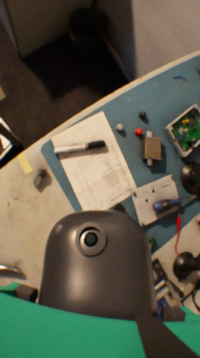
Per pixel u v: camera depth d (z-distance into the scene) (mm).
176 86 587
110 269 93
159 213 565
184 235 594
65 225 108
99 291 88
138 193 550
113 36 1278
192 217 597
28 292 95
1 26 1265
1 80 1286
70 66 1388
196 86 603
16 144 1233
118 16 1083
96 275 92
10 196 497
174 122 578
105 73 1440
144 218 554
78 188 529
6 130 936
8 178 496
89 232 102
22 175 504
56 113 1373
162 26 854
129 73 1407
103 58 1436
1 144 1157
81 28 1319
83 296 87
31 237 508
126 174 554
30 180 508
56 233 108
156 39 955
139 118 562
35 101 1342
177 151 578
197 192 495
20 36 1063
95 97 1426
